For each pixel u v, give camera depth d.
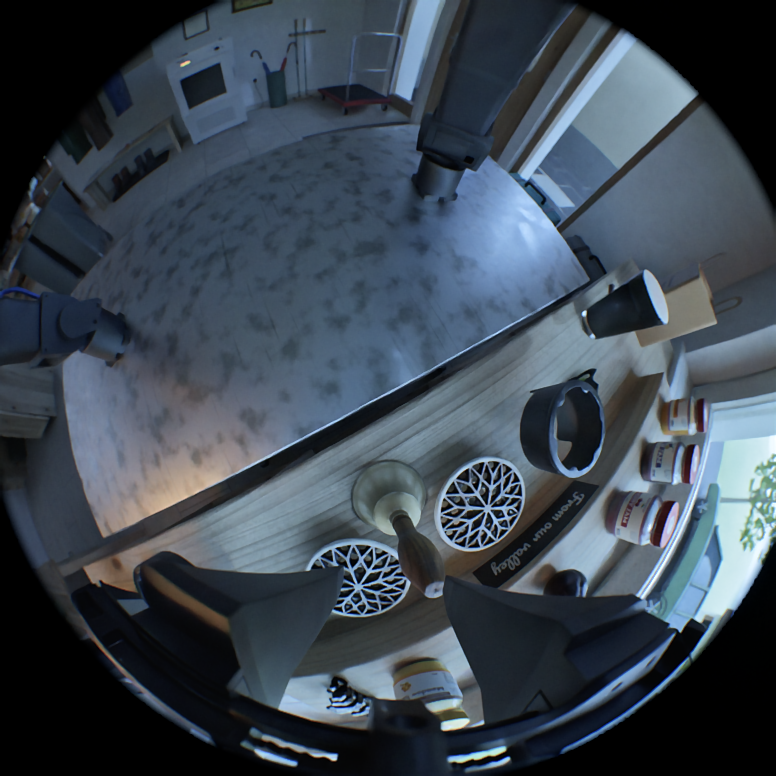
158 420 0.177
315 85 1.366
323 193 0.253
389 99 1.352
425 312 0.245
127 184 0.876
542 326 0.318
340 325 0.228
